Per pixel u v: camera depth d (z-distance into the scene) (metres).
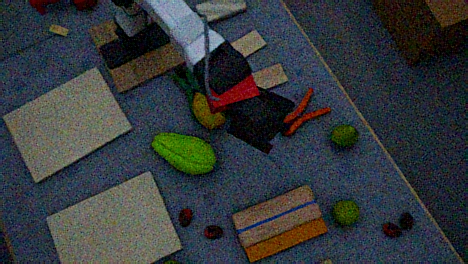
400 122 1.987
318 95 1.078
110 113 1.045
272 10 1.154
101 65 1.099
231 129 0.838
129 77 1.076
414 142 1.957
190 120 1.054
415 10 1.869
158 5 0.647
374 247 0.963
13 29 1.129
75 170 1.012
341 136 0.988
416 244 0.966
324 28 2.140
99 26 1.121
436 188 1.892
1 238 1.809
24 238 0.963
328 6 2.180
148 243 0.950
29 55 1.106
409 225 0.956
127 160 1.021
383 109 2.007
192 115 1.040
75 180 1.005
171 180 1.007
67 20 1.139
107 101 1.055
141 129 1.046
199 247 0.960
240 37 1.128
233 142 1.037
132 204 0.977
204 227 0.974
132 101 1.068
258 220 0.954
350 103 1.074
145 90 1.078
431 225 0.979
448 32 1.832
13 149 1.027
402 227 0.964
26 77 1.086
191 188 1.001
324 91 1.081
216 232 0.956
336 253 0.958
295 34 1.132
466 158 1.936
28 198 0.991
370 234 0.972
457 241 1.821
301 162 1.023
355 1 2.191
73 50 1.112
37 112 1.045
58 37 1.123
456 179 1.905
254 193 0.999
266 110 0.657
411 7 1.888
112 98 1.058
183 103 1.068
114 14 1.146
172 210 0.985
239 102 0.675
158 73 1.080
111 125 1.036
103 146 1.031
